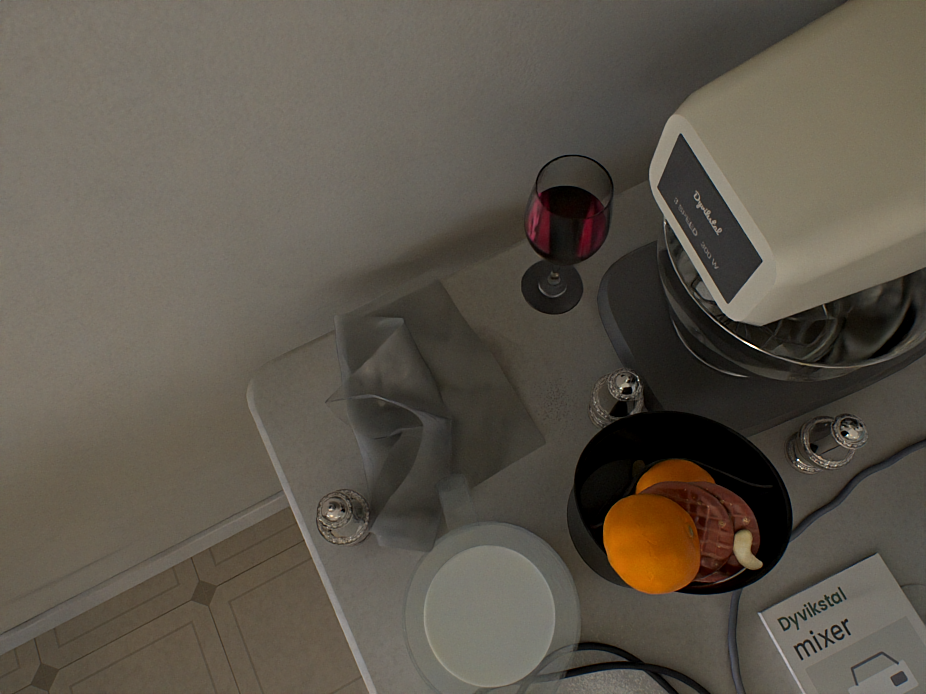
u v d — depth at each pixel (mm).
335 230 654
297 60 463
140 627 1281
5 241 474
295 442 653
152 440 845
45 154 431
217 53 429
